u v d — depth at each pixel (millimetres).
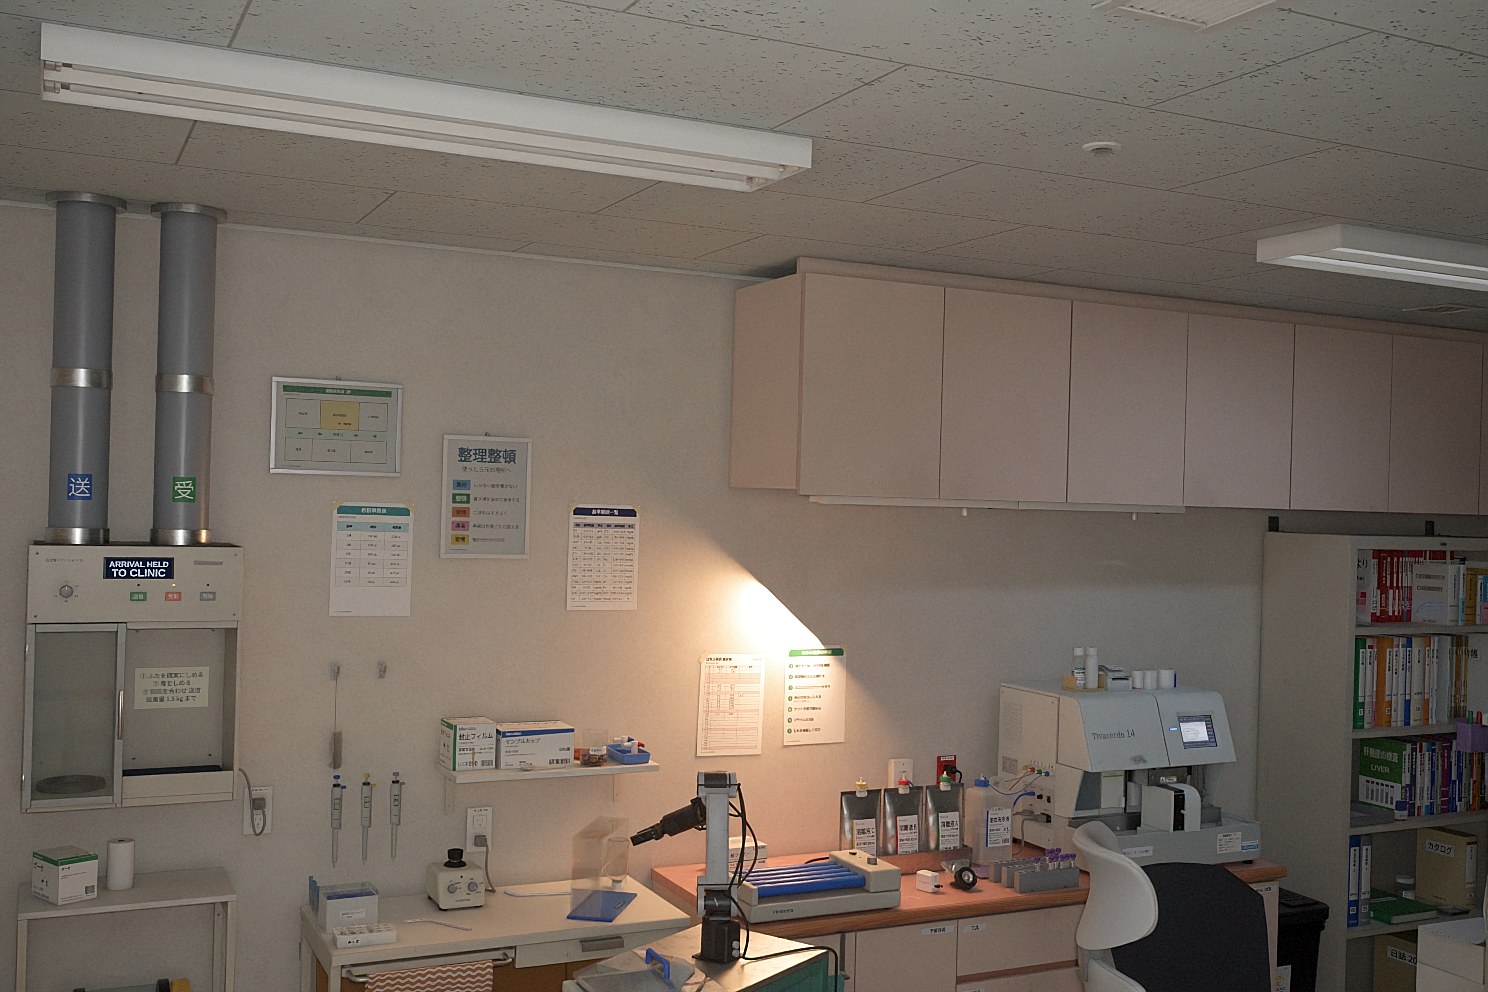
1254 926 3563
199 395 3458
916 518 4569
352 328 3801
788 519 4371
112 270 3401
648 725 4181
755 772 4333
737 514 4296
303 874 3765
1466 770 5255
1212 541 5106
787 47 2116
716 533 4267
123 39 2139
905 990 3842
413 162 2926
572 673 4078
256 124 2456
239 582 3443
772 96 2375
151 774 3502
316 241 3758
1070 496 4282
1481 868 5390
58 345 3343
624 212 3382
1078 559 4850
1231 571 5147
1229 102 2336
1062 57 2127
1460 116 2380
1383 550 5187
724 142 2566
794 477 3911
